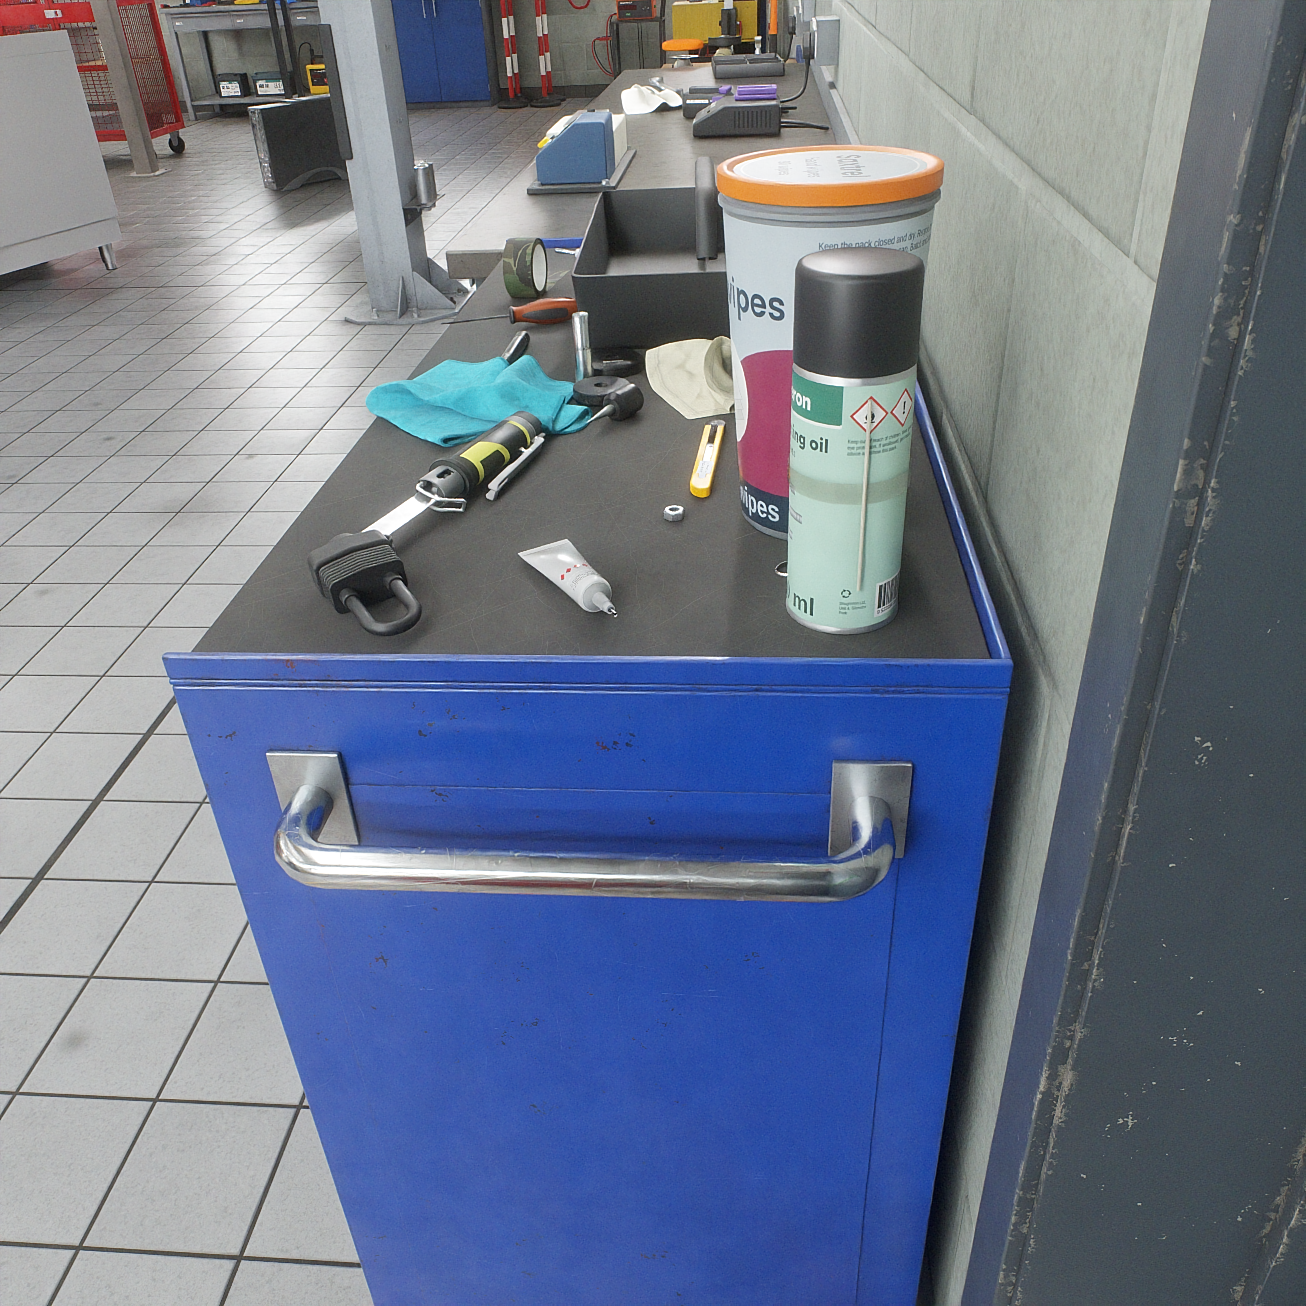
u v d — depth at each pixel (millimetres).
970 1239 835
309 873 621
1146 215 471
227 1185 1375
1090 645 502
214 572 2744
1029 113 681
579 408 943
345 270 5270
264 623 687
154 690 2313
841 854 606
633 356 1052
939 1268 979
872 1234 881
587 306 1080
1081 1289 669
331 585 677
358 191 4350
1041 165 651
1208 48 374
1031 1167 620
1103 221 533
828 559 625
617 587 706
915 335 570
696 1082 797
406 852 620
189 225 6314
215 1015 1596
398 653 651
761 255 650
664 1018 764
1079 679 565
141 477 3268
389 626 654
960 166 917
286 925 748
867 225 625
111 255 5448
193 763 2098
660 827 673
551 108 9975
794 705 619
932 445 847
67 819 1976
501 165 7550
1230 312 370
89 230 5302
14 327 4687
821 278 550
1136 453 442
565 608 687
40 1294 1272
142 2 8013
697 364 1034
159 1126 1448
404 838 695
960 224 914
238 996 1623
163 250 5801
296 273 5261
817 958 721
